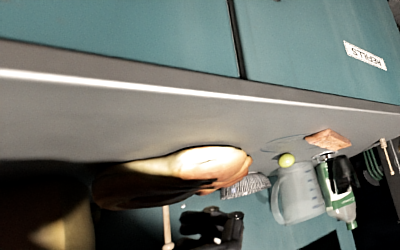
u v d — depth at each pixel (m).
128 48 0.133
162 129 0.173
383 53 0.449
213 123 0.190
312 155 0.497
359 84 0.328
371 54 0.401
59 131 0.136
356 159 9.812
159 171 0.212
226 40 0.186
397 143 1.162
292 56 0.240
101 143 0.165
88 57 0.111
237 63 0.206
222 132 0.215
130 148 0.188
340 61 0.312
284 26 0.249
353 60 0.342
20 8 0.107
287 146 0.347
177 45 0.155
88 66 0.110
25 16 0.107
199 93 0.145
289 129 0.269
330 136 0.319
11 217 0.174
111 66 0.116
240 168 0.271
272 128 0.247
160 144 0.198
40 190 0.184
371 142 0.581
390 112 0.349
